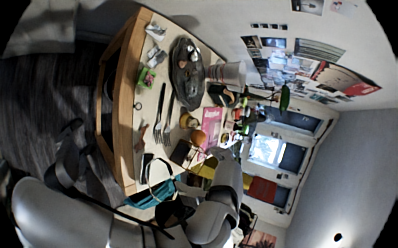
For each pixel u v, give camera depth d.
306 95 1.206
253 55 0.712
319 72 0.496
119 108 0.263
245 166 2.997
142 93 0.307
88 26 0.327
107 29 0.432
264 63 0.788
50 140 0.408
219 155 0.225
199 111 0.551
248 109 0.970
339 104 0.831
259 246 1.396
